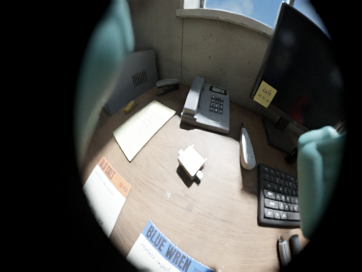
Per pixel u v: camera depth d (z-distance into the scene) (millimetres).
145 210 101
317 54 111
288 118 255
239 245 90
